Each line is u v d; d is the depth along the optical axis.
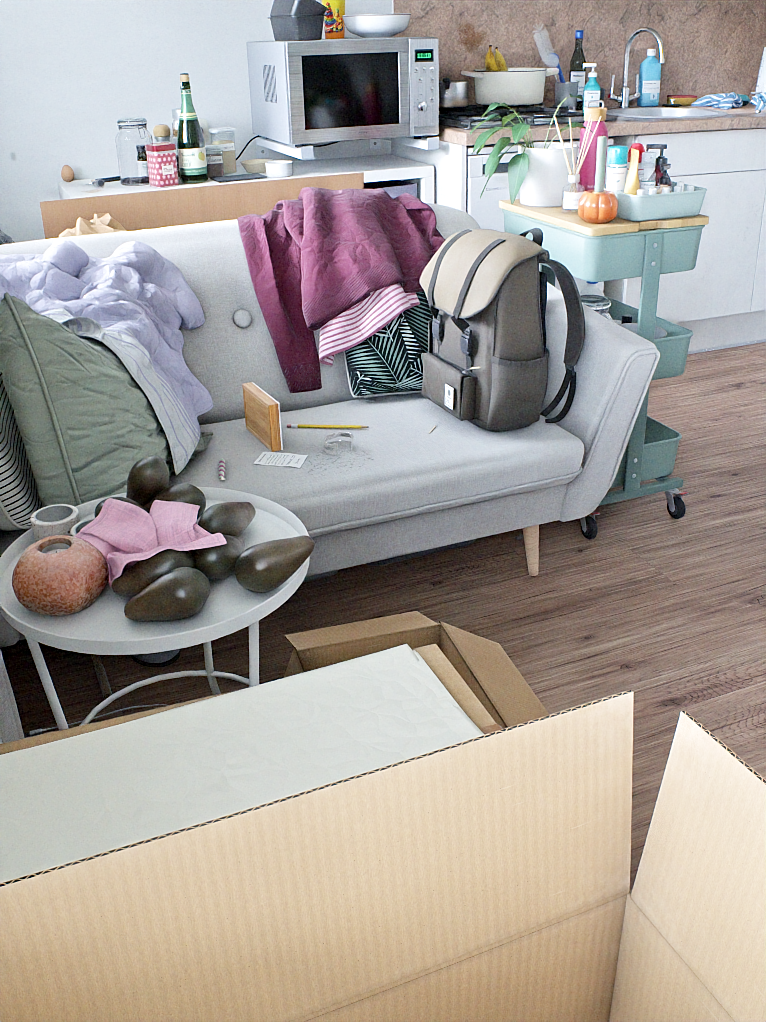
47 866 0.713
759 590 2.290
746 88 4.080
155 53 3.183
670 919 0.642
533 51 3.664
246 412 2.095
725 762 0.586
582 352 2.107
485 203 3.219
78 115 3.172
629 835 0.668
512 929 0.649
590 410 2.092
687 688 1.966
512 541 2.536
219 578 1.381
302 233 2.271
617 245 2.253
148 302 2.059
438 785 0.591
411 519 2.066
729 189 3.566
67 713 1.944
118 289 1.999
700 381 3.591
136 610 1.283
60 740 0.841
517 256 1.892
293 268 2.282
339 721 0.857
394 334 2.244
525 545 2.345
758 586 2.306
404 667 0.926
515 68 3.611
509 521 2.185
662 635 2.136
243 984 0.576
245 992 0.578
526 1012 0.696
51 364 1.637
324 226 2.255
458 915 0.626
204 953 0.558
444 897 0.618
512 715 1.542
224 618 1.308
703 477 2.852
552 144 2.525
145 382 1.792
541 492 2.172
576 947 0.687
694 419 3.258
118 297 1.969
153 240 2.225
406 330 2.256
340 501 1.882
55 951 0.520
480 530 2.166
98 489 1.718
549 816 0.633
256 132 3.338
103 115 3.201
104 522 1.426
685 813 0.622
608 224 2.248
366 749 0.823
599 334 2.066
